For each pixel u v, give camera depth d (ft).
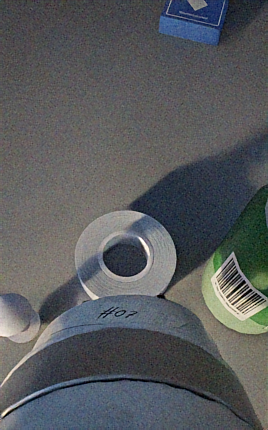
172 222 0.929
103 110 1.076
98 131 1.040
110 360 0.250
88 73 1.138
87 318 0.407
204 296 0.801
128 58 1.180
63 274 0.848
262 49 1.247
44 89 1.096
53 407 0.213
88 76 1.132
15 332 0.639
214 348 0.405
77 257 0.802
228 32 1.273
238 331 0.776
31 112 1.053
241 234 0.560
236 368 0.784
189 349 0.287
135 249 0.889
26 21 1.223
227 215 0.949
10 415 0.227
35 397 0.235
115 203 0.941
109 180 0.971
